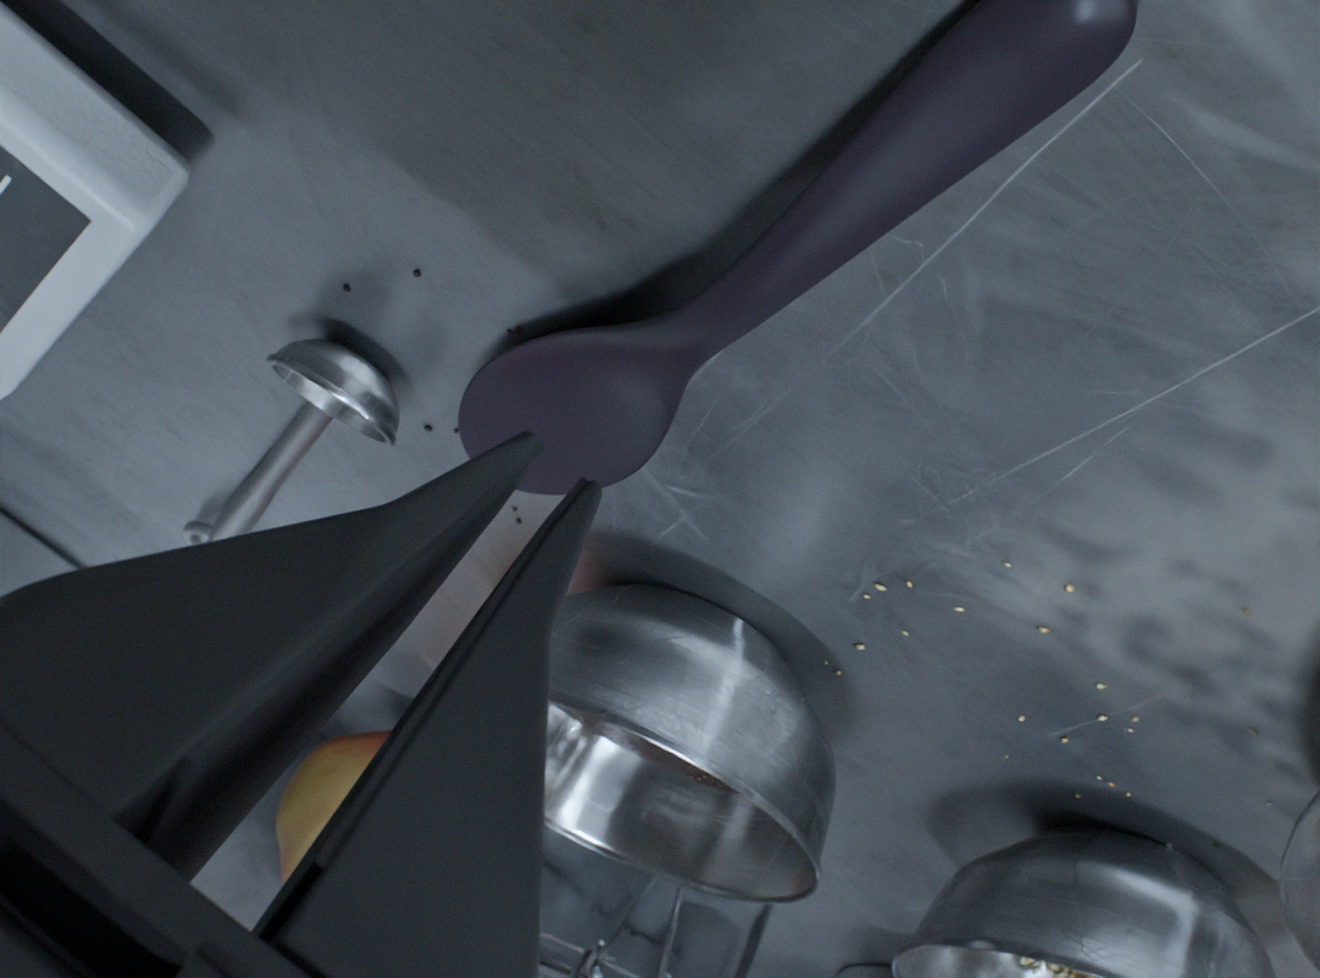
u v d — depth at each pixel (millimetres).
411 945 117
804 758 339
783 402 281
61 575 123
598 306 281
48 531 554
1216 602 273
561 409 311
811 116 218
